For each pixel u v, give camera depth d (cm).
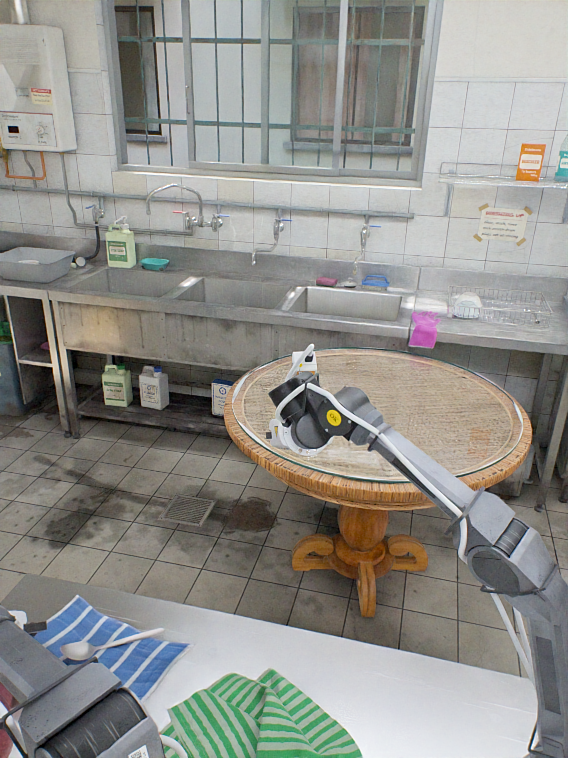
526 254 306.2
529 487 309.8
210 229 339.9
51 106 315.9
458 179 299.7
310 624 228.0
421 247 316.8
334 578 249.4
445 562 259.4
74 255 359.8
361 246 314.1
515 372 331.7
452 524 78.4
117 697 55.9
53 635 118.7
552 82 274.7
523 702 108.4
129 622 121.9
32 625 90.9
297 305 305.5
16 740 55.1
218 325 290.8
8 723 54.4
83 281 323.3
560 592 77.6
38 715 54.6
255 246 337.6
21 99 318.2
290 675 111.8
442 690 109.9
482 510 79.6
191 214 339.0
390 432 85.5
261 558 258.9
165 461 323.4
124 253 339.7
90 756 51.6
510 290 295.0
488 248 309.3
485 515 79.2
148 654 115.1
